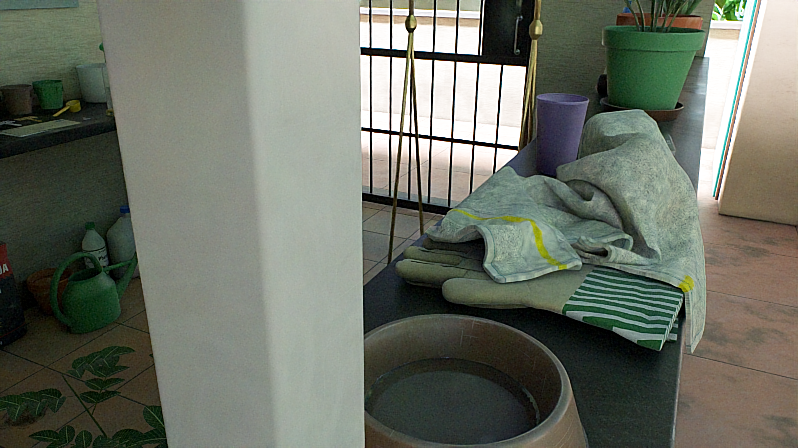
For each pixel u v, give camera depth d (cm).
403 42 599.0
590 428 40.1
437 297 56.2
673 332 50.1
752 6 360.1
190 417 19.1
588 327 51.7
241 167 14.8
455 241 58.5
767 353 231.7
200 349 17.8
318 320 18.1
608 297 51.7
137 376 196.8
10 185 220.8
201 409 18.7
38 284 232.8
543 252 57.3
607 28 127.5
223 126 14.6
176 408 19.3
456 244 61.0
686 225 64.0
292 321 16.8
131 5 14.6
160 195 16.4
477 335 42.8
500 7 282.7
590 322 49.2
